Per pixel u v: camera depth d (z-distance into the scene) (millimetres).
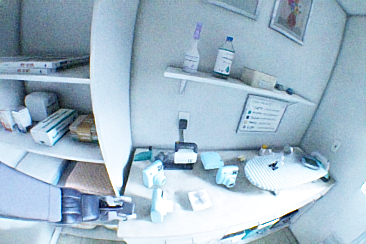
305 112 1191
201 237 524
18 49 289
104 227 775
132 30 514
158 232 417
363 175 721
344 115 952
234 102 905
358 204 691
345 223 733
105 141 404
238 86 616
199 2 575
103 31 284
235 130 1017
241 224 552
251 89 643
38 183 78
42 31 337
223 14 635
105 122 401
